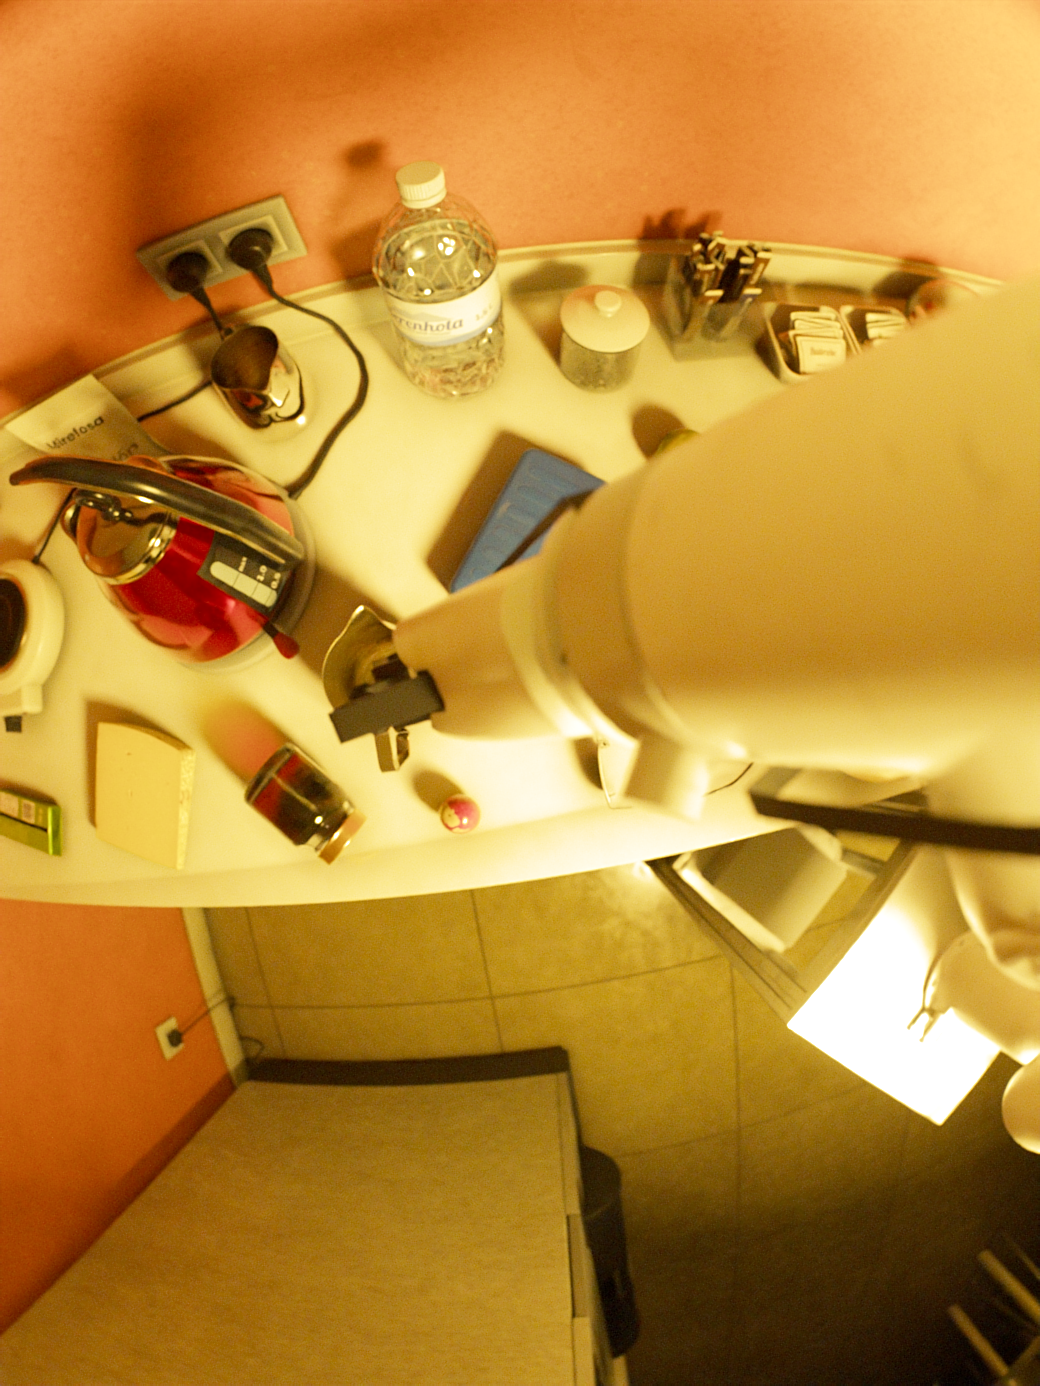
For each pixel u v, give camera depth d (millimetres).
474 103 345
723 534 91
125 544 376
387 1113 1058
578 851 539
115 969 973
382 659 270
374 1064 1302
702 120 370
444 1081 1198
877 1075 508
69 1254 420
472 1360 361
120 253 397
